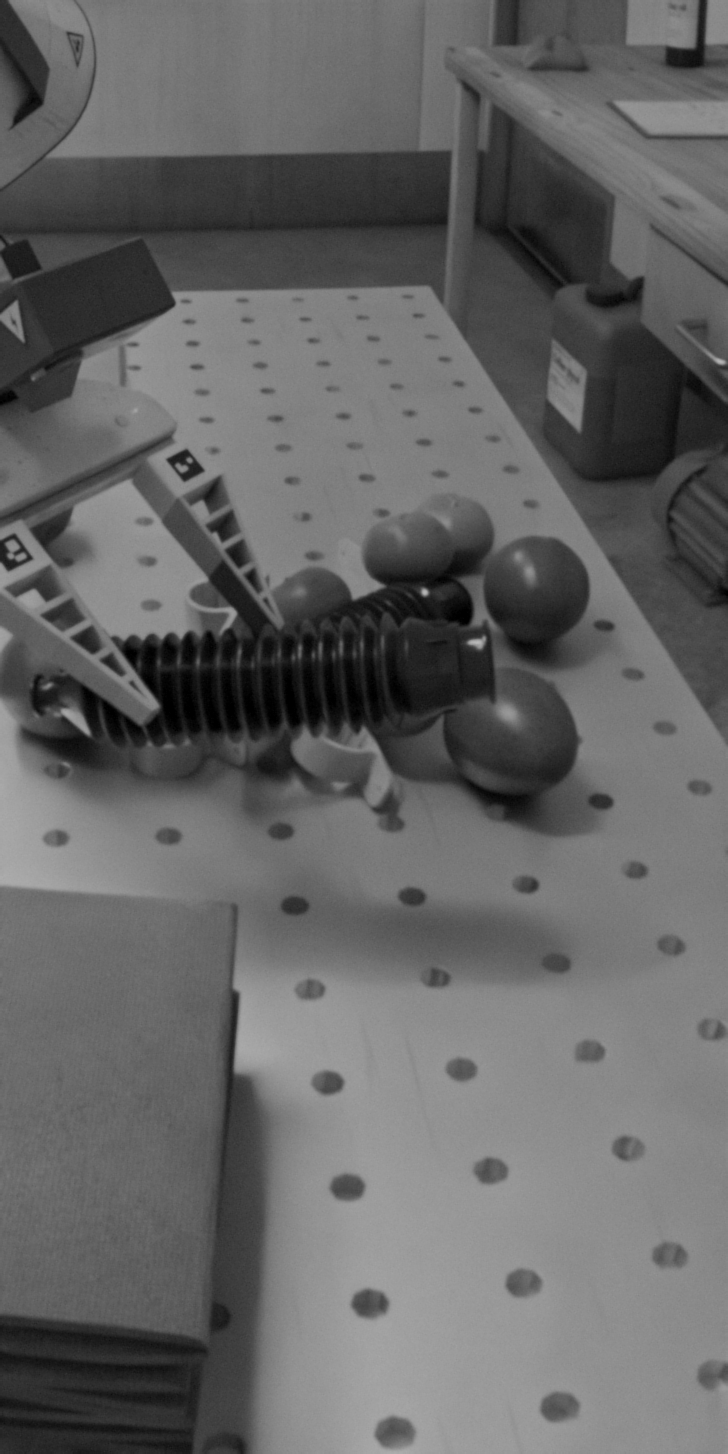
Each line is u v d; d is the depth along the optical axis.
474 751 0.594
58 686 0.540
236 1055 0.454
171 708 0.518
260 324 1.220
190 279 3.948
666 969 0.486
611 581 0.795
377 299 1.281
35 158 0.657
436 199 4.439
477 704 0.605
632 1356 0.311
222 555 0.566
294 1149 0.408
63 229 4.344
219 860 0.568
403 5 4.323
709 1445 0.274
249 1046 0.459
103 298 0.536
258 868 0.562
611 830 0.576
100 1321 0.271
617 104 2.135
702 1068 0.431
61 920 0.424
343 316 1.239
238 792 0.615
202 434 1.005
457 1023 0.467
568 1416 0.300
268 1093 0.435
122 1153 0.327
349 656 0.509
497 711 0.596
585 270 3.680
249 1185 0.393
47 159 4.302
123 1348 0.271
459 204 2.649
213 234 4.351
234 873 0.559
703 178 1.739
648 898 0.529
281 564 0.826
